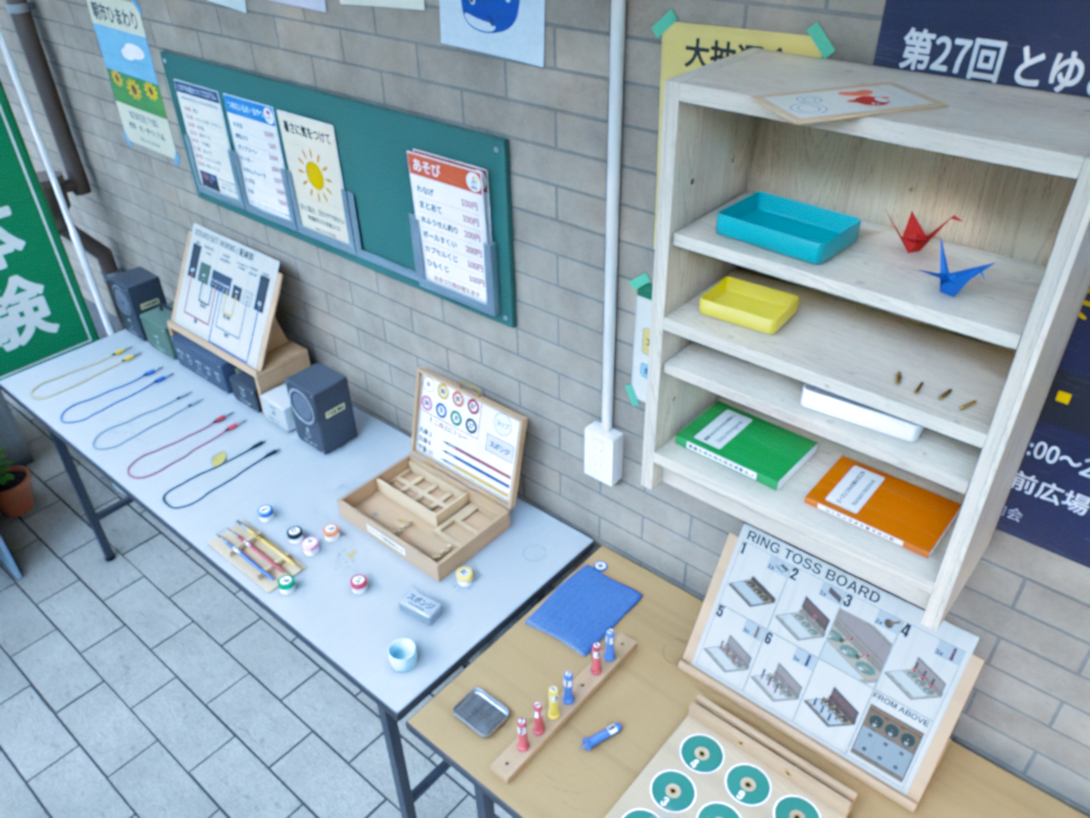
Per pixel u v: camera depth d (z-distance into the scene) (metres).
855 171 1.173
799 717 1.513
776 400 1.204
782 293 1.247
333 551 1.923
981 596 1.363
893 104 0.947
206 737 2.335
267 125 2.059
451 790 2.195
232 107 2.125
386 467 2.167
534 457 1.991
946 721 1.372
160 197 2.666
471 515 2.003
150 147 2.552
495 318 1.827
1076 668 1.310
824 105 0.949
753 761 1.458
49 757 2.294
